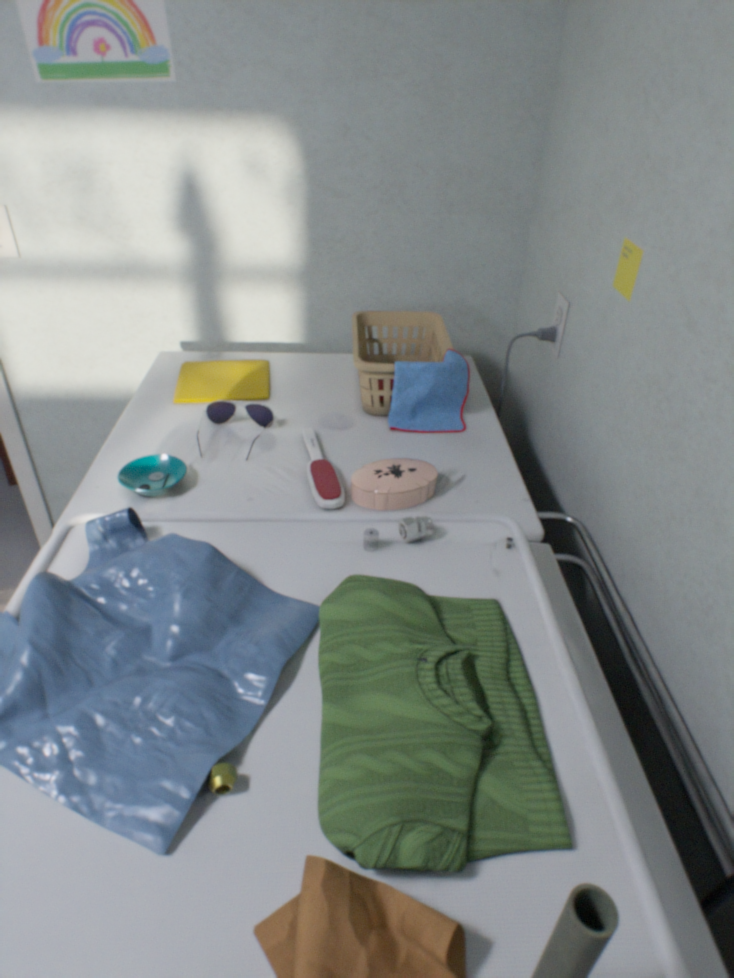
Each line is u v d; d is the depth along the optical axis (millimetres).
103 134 1337
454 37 1263
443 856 485
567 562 1108
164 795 528
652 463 891
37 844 506
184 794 526
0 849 502
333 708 586
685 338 807
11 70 1267
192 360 1464
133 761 559
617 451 1004
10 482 2699
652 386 892
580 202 1165
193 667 639
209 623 678
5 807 529
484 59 1286
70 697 612
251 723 597
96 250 1470
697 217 781
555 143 1303
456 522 868
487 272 1532
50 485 1837
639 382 931
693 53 791
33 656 608
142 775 547
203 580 701
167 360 1459
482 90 1316
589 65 1125
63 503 1875
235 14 1229
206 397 1295
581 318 1157
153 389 1336
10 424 1702
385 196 1426
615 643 1008
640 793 637
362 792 508
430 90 1313
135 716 589
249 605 718
